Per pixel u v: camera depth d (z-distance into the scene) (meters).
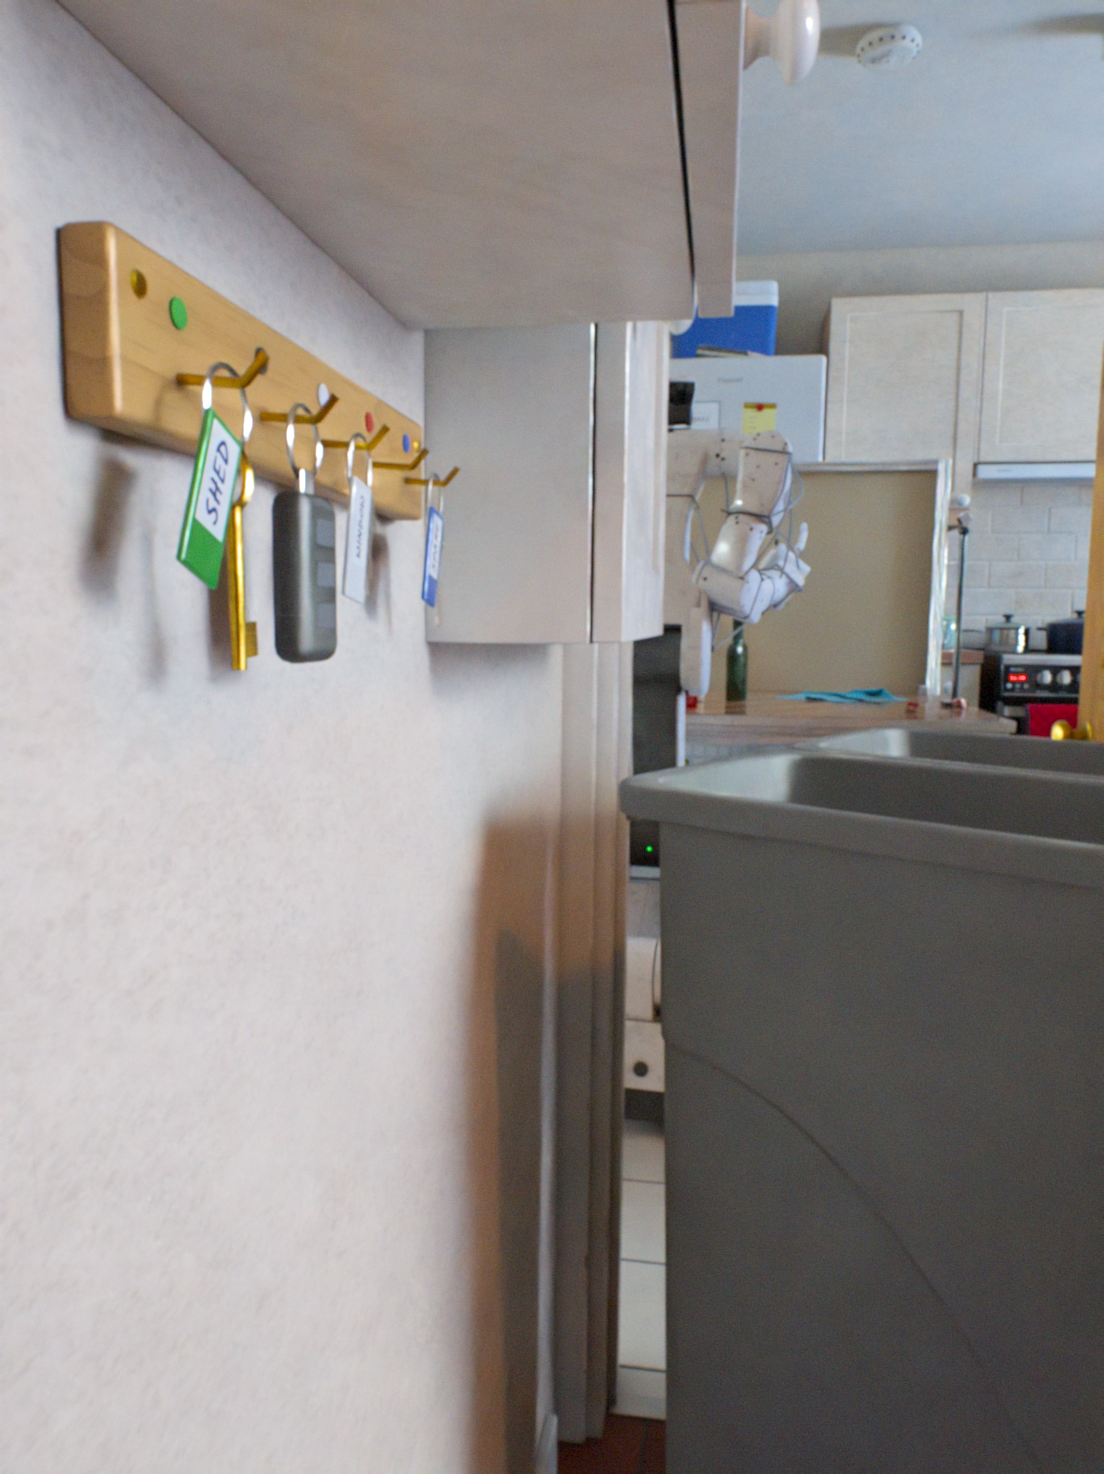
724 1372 0.747
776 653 3.189
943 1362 0.638
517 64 0.289
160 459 0.316
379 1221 0.550
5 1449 0.258
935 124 2.838
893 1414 0.663
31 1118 0.264
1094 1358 0.577
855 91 2.667
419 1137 0.623
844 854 0.639
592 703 1.134
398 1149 0.581
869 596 3.125
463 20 0.268
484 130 0.328
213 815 0.356
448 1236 0.700
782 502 2.154
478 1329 0.803
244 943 0.382
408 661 0.574
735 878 0.693
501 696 0.822
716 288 0.483
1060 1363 0.589
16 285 0.250
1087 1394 0.582
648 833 2.287
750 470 2.112
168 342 0.289
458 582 0.597
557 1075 1.185
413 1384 0.624
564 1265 1.213
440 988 0.661
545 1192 1.121
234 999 0.375
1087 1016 0.561
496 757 0.810
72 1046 0.281
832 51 2.481
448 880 0.674
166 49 0.283
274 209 0.390
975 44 2.444
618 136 0.331
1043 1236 0.587
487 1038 0.806
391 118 0.321
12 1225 0.258
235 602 0.303
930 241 3.705
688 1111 0.746
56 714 0.270
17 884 0.257
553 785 1.097
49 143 0.261
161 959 0.325
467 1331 0.765
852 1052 0.649
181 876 0.336
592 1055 1.194
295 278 0.411
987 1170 0.603
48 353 0.263
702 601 2.160
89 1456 0.293
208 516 0.279
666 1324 0.788
